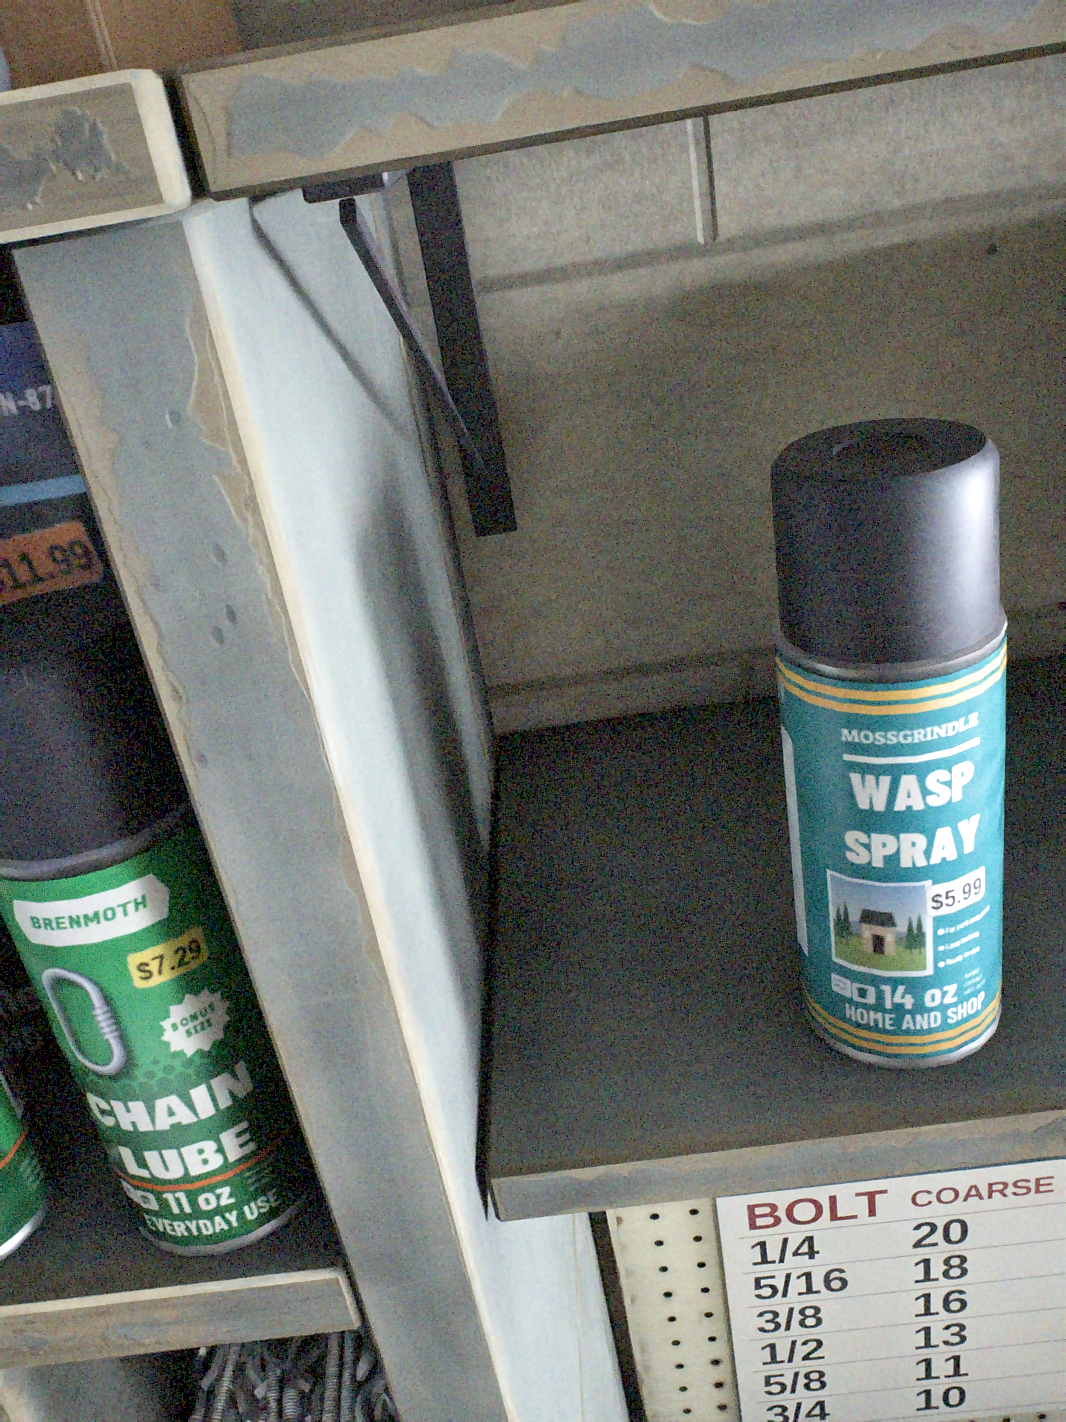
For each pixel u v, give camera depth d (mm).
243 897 307
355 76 225
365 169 233
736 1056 422
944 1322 842
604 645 639
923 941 380
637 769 603
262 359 275
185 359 248
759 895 499
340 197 281
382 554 393
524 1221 497
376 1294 374
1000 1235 804
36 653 305
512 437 589
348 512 348
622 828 559
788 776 388
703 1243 808
